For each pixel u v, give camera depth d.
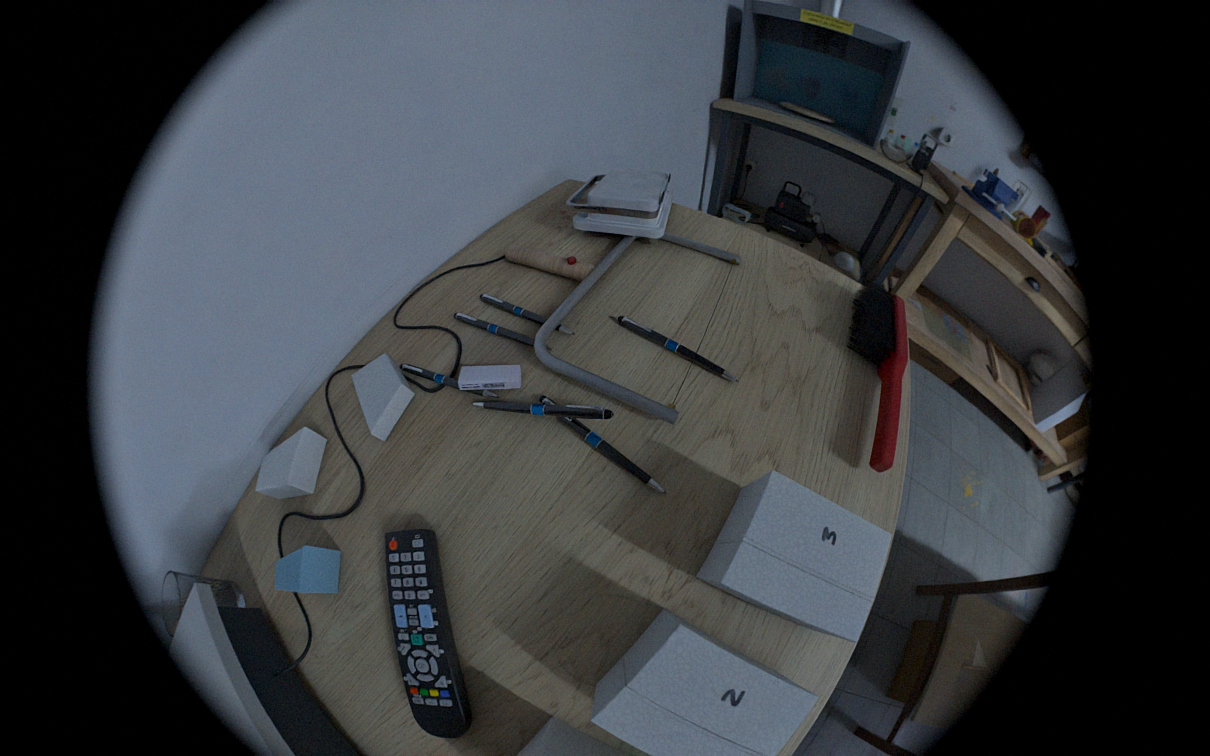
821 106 0.818
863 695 0.465
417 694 0.139
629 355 0.309
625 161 0.667
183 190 0.090
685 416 0.271
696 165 1.053
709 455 0.251
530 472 0.255
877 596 0.654
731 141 1.282
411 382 0.309
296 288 0.249
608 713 0.113
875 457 0.206
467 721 0.133
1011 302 0.696
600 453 0.260
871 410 0.252
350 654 0.164
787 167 1.261
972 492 0.727
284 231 0.206
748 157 1.360
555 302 0.354
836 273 0.364
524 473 0.255
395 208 0.312
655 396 0.284
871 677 0.494
